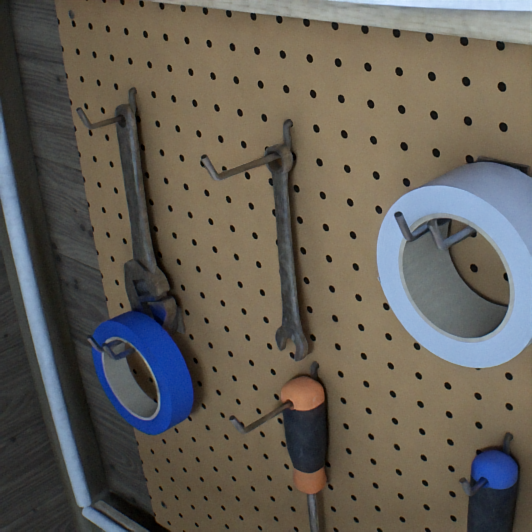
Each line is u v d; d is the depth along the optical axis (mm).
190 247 831
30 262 1036
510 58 581
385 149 662
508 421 656
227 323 828
